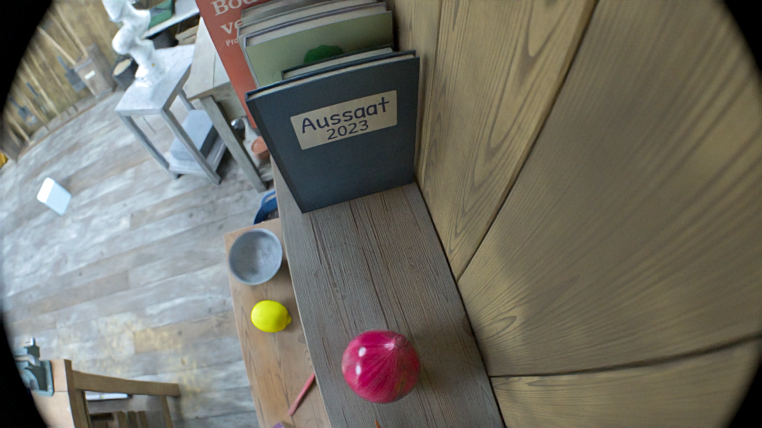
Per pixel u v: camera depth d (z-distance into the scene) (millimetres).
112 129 2351
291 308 836
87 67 2154
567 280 167
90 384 874
